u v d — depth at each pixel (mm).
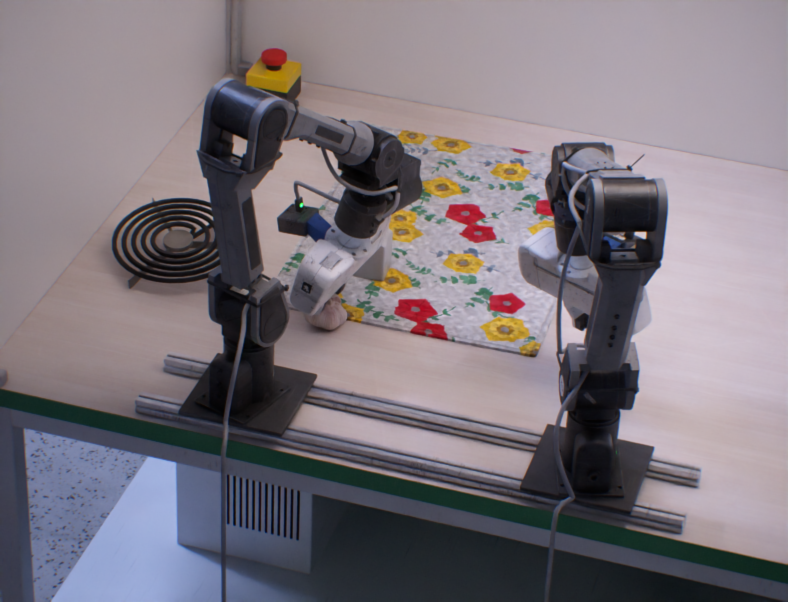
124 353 3052
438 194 3413
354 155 2886
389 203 2989
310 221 3034
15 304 3066
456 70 3602
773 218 3401
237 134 2702
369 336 3106
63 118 3097
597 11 3474
